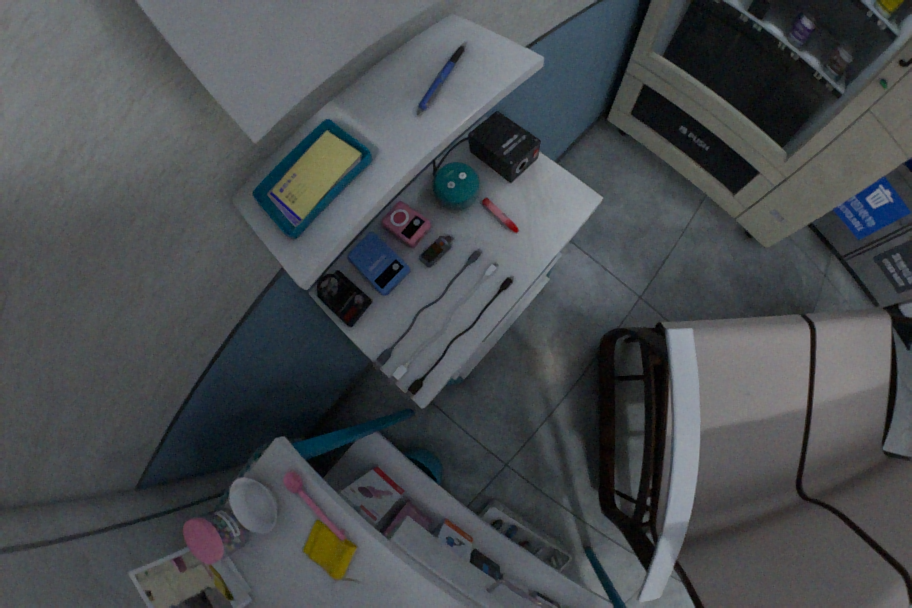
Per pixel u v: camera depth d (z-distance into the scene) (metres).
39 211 0.136
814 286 1.371
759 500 0.788
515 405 1.251
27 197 0.118
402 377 0.581
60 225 0.164
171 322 0.370
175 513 0.463
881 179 0.917
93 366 0.259
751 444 0.817
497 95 0.397
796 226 1.089
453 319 0.607
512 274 0.628
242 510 0.380
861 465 0.773
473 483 1.173
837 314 0.892
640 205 1.460
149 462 0.428
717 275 1.381
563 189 0.672
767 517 0.717
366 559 0.384
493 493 1.163
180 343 0.405
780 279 1.379
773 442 0.816
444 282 0.624
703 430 0.823
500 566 0.755
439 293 0.619
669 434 0.822
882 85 0.474
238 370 0.578
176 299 0.361
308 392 0.936
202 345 0.453
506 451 1.206
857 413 0.820
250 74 0.181
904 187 0.833
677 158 1.337
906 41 0.350
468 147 0.696
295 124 0.378
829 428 0.816
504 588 0.470
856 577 0.359
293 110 0.361
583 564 1.080
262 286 0.517
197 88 0.236
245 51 0.166
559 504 1.151
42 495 0.172
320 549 0.380
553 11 0.633
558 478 1.179
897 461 0.675
